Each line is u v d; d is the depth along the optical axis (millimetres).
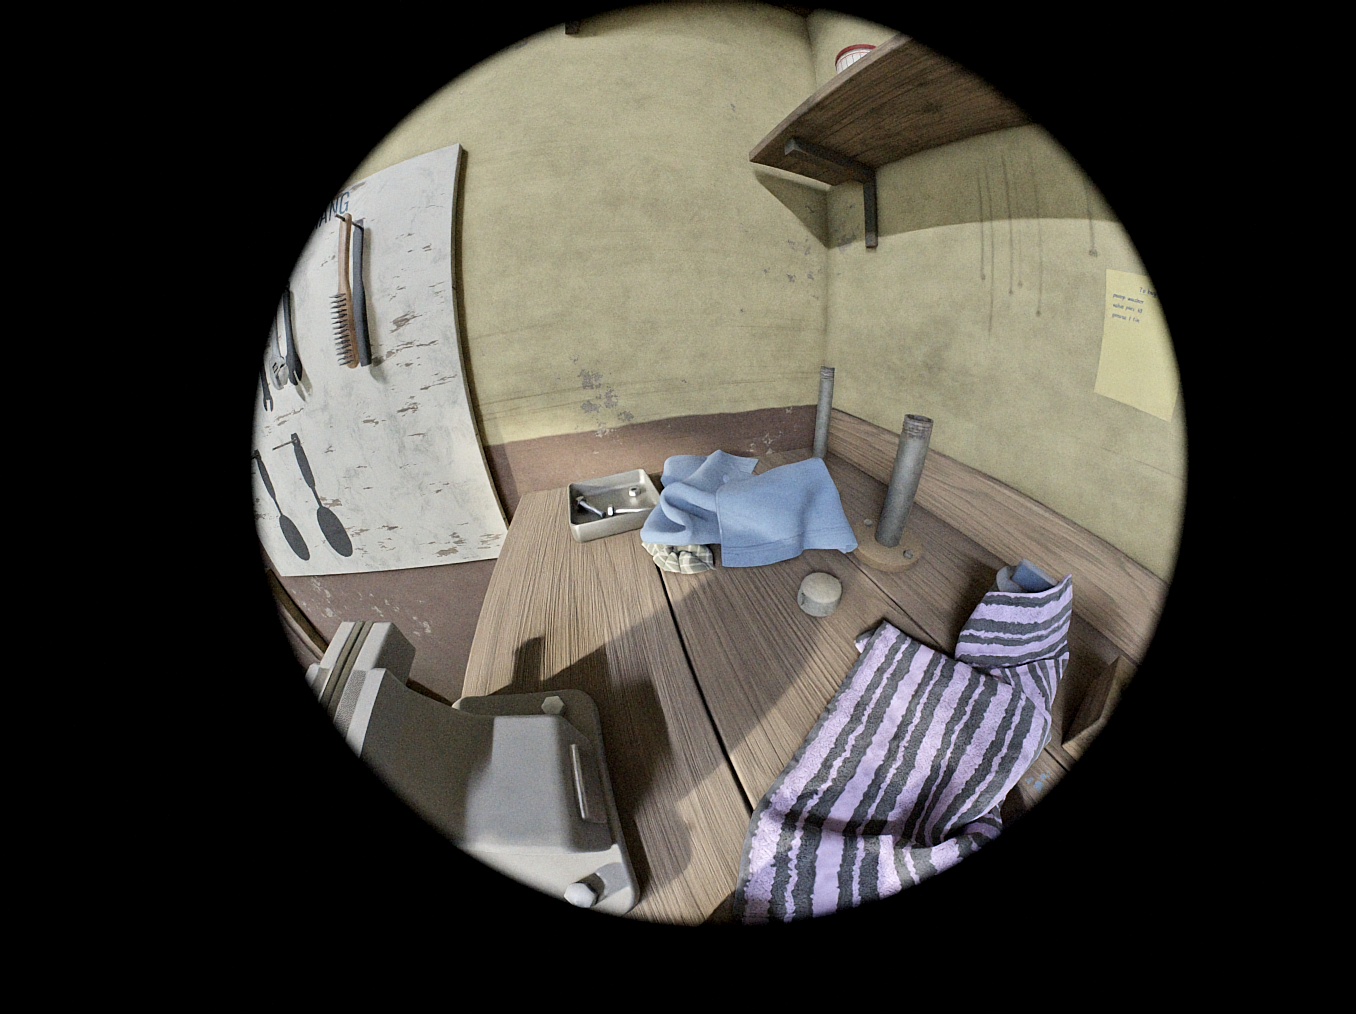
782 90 332
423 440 376
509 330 395
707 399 569
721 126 352
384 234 215
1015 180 160
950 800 73
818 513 362
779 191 443
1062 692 114
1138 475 125
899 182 316
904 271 381
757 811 106
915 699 158
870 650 209
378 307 261
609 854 71
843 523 342
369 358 283
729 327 528
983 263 257
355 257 201
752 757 145
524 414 456
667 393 537
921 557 320
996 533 298
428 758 58
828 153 312
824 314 582
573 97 245
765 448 659
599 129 296
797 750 145
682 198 401
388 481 364
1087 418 182
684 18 188
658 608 274
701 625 257
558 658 211
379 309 264
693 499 386
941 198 268
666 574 319
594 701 180
